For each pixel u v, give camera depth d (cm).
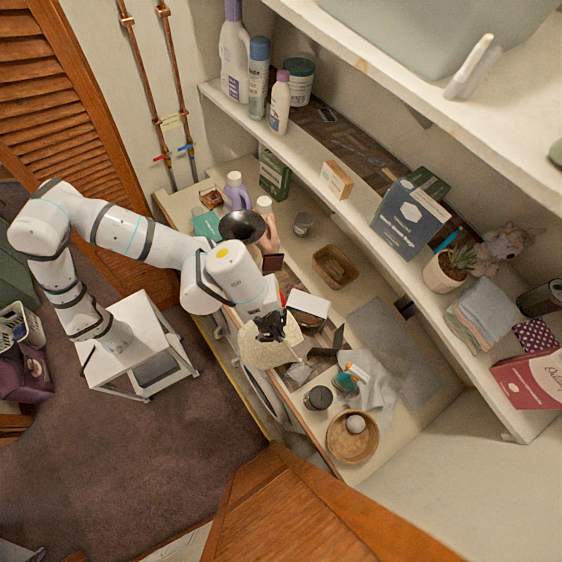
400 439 98.3
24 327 196.5
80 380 191.6
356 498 37.6
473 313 55.4
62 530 155.8
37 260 50.2
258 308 66.7
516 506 43.0
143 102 94.4
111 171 92.3
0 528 155.2
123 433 180.2
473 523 44.9
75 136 75.9
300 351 109.6
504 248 57.8
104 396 188.4
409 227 61.1
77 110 69.3
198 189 138.2
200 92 102.2
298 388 104.7
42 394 178.0
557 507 39.6
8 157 70.9
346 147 83.7
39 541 153.2
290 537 40.5
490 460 56.6
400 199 58.1
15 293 184.4
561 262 60.4
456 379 106.3
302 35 87.5
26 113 65.9
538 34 44.5
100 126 75.8
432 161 75.2
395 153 85.0
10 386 167.6
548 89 39.0
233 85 88.0
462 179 70.4
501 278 68.4
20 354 180.6
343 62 80.6
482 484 51.8
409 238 63.1
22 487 163.7
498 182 63.0
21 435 175.6
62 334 203.4
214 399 190.2
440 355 109.9
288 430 168.8
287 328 90.0
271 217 106.5
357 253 126.1
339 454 96.2
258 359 102.0
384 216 65.5
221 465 175.3
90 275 221.8
